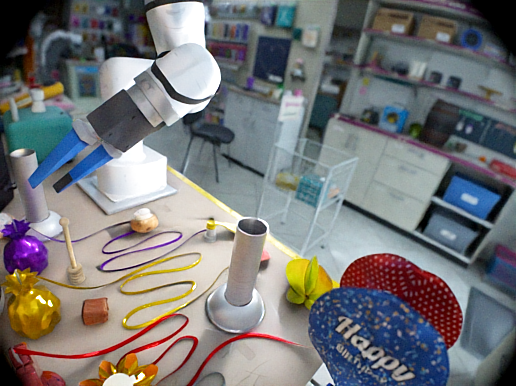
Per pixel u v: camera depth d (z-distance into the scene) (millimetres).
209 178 2858
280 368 308
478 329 1562
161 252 447
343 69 6237
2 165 433
